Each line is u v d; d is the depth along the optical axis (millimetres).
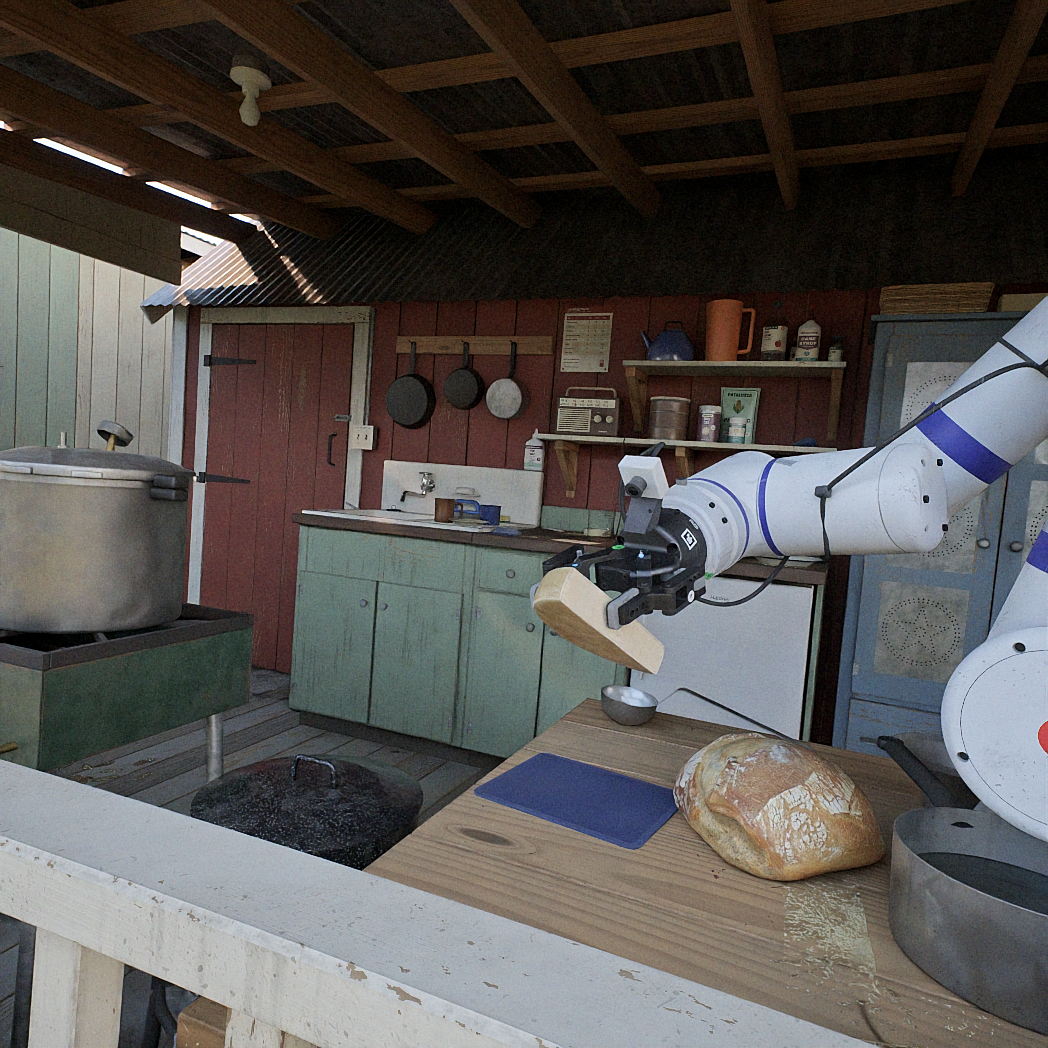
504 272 3427
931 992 562
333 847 1042
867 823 711
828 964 581
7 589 1225
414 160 3395
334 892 373
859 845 697
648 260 3204
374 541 2935
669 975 331
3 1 2046
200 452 4087
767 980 555
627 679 2592
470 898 627
